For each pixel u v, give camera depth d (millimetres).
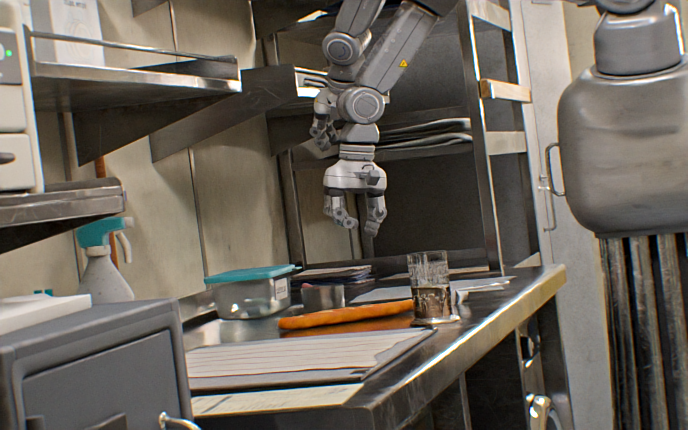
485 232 3602
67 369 1326
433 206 4413
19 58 1582
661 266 2506
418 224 4427
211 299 3102
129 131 2583
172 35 3136
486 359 2896
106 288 2410
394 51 2628
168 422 1508
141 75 2114
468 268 4219
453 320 2483
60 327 1353
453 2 2646
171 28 3136
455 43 4373
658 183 2458
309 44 4143
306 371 1999
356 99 2614
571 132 2507
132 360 1463
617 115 2464
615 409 2568
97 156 2600
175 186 3051
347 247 4274
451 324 2461
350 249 4303
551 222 4684
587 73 2523
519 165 4285
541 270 3388
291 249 3723
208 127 2903
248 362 2164
